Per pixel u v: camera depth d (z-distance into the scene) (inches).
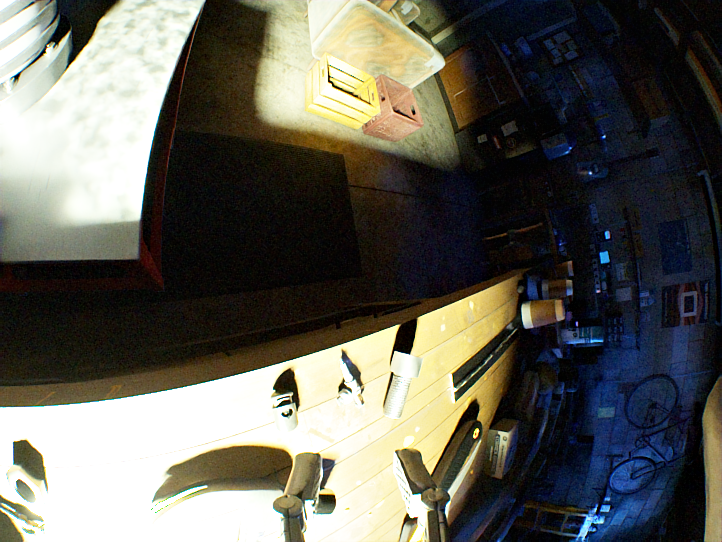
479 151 90.76
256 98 44.29
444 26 113.51
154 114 10.00
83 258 7.32
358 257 55.03
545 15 72.00
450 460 10.57
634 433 57.07
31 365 11.57
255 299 39.52
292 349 8.75
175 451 4.52
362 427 8.49
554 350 30.29
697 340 41.85
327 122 55.75
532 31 80.18
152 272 14.90
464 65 89.77
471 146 93.00
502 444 13.74
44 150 5.62
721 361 30.17
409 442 9.86
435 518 2.38
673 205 50.82
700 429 31.49
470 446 11.55
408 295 63.65
